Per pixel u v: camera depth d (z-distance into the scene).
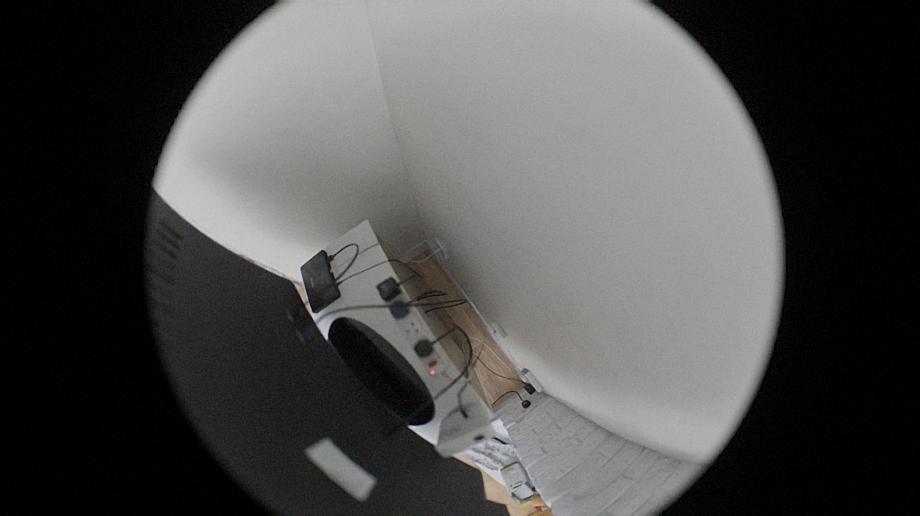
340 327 0.482
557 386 0.550
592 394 0.320
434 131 0.309
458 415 0.382
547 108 0.116
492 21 0.068
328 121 0.347
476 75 0.142
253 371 0.110
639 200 0.097
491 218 0.337
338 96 0.301
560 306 0.289
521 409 0.778
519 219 0.264
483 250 0.469
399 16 0.101
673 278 0.089
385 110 0.437
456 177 0.358
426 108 0.273
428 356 0.451
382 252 0.594
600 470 0.175
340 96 0.305
